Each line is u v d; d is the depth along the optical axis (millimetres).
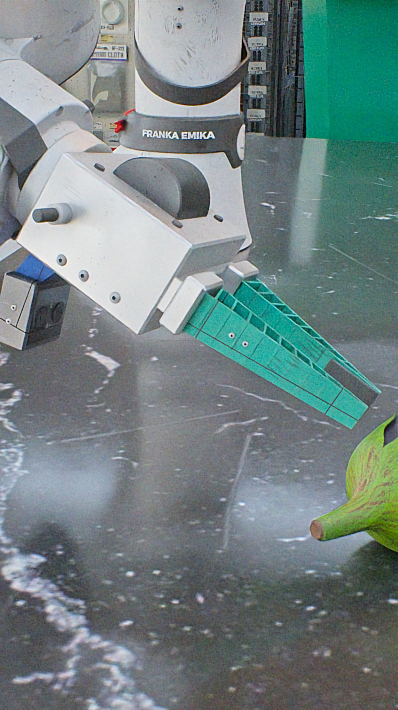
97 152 519
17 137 490
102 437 590
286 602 434
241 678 386
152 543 479
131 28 3248
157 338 754
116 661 395
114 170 497
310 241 1040
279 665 393
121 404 636
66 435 592
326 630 415
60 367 696
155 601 434
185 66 917
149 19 909
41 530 489
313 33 1820
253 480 540
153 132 947
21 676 386
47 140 507
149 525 495
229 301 490
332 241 1041
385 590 443
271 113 4384
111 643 406
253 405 636
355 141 1705
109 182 479
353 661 396
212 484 536
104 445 579
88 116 540
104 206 478
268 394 653
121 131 1000
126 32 3255
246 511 509
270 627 417
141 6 910
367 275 921
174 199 487
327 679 386
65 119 520
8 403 636
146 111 953
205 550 473
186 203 492
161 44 914
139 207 473
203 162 954
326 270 936
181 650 402
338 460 564
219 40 915
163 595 438
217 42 915
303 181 1355
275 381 477
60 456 565
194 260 481
